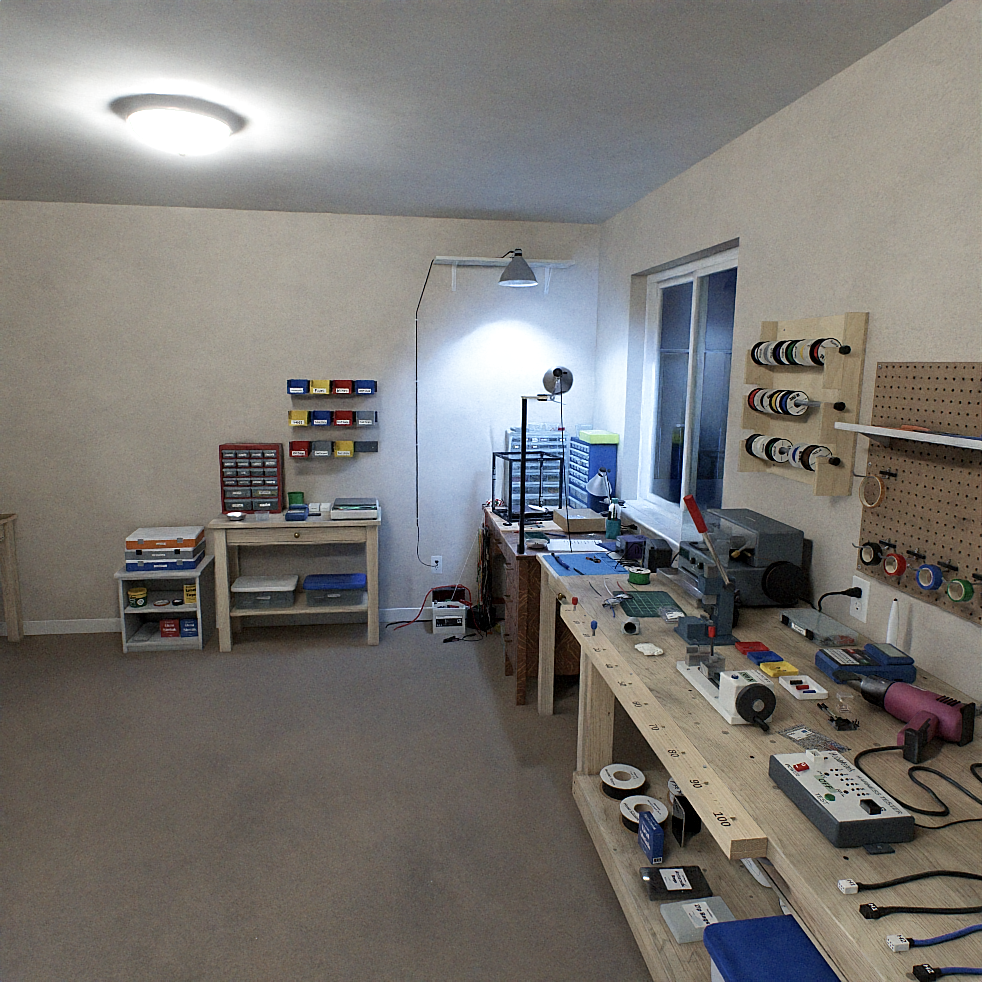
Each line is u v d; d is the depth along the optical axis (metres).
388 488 4.450
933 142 1.722
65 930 2.079
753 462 2.458
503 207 3.922
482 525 4.396
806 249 2.243
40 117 2.547
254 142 2.808
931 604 1.744
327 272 4.191
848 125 2.034
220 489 4.310
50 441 4.134
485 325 4.368
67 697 3.505
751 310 2.582
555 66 2.054
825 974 1.502
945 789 1.252
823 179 2.152
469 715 3.377
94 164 3.157
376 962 1.982
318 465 4.367
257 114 2.487
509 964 1.981
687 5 1.696
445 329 4.339
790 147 2.324
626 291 3.907
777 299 2.411
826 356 1.965
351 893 2.238
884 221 1.893
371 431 4.378
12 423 4.090
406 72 2.110
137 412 4.173
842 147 2.062
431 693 3.597
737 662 1.777
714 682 1.607
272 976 1.933
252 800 2.704
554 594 3.143
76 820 2.574
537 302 4.388
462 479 4.505
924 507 1.729
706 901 1.912
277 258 4.141
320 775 2.873
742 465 2.455
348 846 2.455
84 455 4.172
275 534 4.028
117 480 4.220
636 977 1.945
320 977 1.932
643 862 2.098
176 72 2.132
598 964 1.985
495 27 1.820
